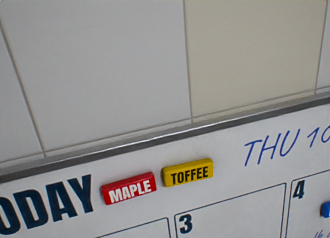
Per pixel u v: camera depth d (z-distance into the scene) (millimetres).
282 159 518
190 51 406
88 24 358
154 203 483
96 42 369
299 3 419
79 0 345
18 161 407
